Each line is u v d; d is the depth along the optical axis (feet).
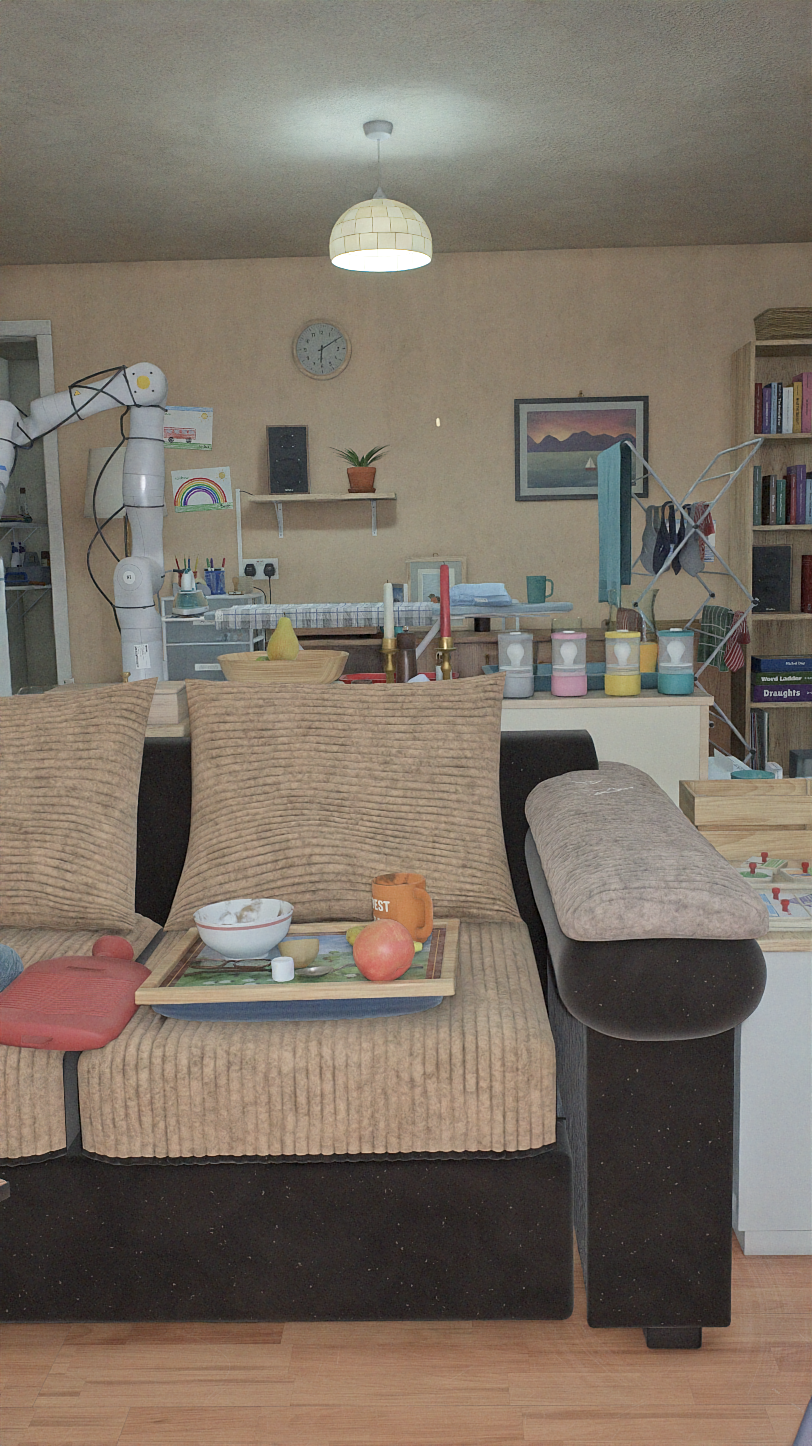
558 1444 5.039
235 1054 5.389
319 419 17.525
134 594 9.204
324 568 17.805
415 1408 5.269
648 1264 5.478
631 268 17.148
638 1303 5.504
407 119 11.855
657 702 8.247
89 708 7.453
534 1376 5.456
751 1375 5.431
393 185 13.974
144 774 7.785
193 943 6.402
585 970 5.198
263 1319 5.599
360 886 6.833
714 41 10.182
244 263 17.264
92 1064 5.429
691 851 5.631
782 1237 6.331
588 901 5.169
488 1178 5.477
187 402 17.538
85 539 17.832
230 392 17.505
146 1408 5.306
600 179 13.922
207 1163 5.448
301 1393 5.379
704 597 17.730
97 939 6.888
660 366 17.315
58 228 15.470
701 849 5.719
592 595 17.764
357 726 7.330
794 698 16.803
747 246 17.072
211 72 10.598
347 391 17.464
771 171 13.766
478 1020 5.552
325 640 16.408
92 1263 5.577
